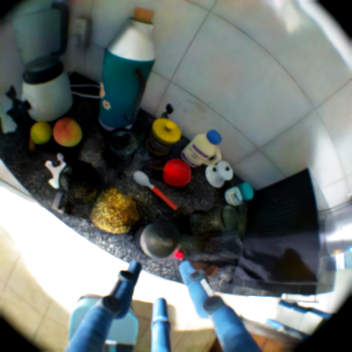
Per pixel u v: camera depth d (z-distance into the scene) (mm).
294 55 192
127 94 309
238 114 400
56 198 200
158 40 313
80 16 275
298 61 196
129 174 392
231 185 540
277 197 397
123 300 66
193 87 398
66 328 447
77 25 286
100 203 296
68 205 252
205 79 362
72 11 255
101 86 302
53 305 516
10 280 428
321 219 231
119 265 898
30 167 274
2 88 236
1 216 609
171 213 390
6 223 615
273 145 414
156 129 393
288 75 238
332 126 241
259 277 275
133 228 332
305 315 414
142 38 207
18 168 255
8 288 380
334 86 170
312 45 143
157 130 392
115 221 288
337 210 412
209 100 410
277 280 222
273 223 355
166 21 260
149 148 448
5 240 555
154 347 52
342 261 255
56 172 300
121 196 332
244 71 294
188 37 281
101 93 318
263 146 438
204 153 420
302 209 282
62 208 228
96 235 288
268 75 269
